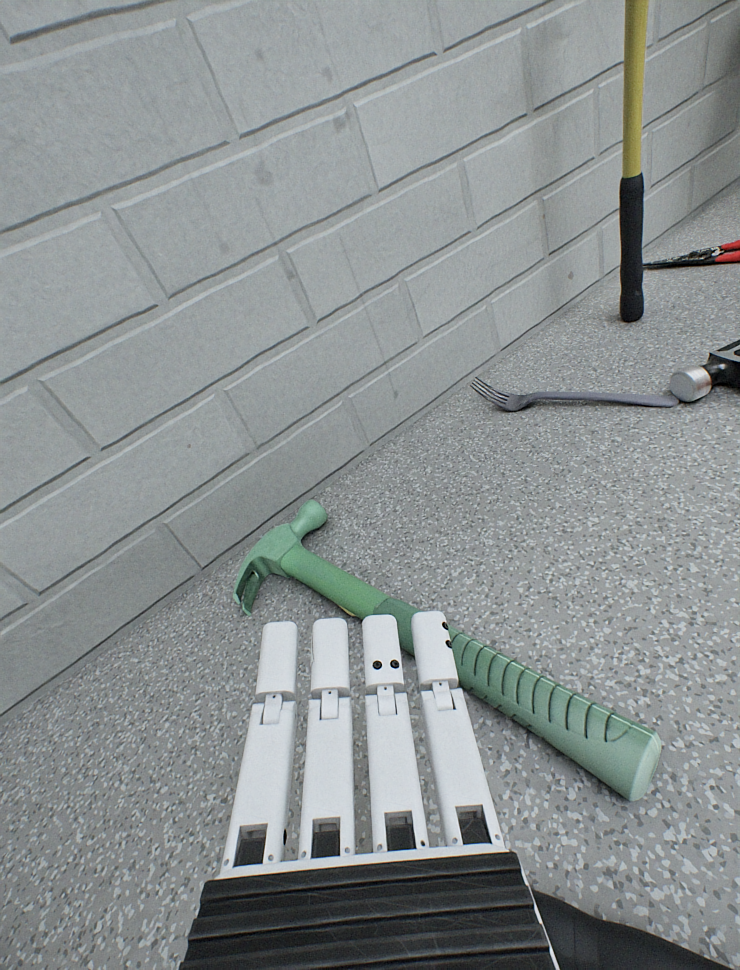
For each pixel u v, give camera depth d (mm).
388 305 479
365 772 268
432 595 347
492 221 517
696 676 249
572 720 229
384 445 527
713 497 329
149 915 252
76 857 289
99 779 325
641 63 413
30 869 295
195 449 416
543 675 256
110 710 368
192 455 417
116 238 332
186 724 334
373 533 422
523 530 365
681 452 371
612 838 212
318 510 440
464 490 424
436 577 359
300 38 356
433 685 168
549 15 471
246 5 331
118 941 249
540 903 182
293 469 481
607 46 525
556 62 494
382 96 404
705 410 397
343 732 151
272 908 101
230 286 386
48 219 309
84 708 379
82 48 293
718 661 251
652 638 271
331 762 142
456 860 108
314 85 371
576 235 602
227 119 346
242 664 358
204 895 103
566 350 551
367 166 417
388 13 385
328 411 481
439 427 517
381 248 452
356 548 414
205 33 324
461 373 569
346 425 500
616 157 594
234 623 395
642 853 205
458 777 137
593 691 260
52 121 296
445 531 393
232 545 471
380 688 167
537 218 554
